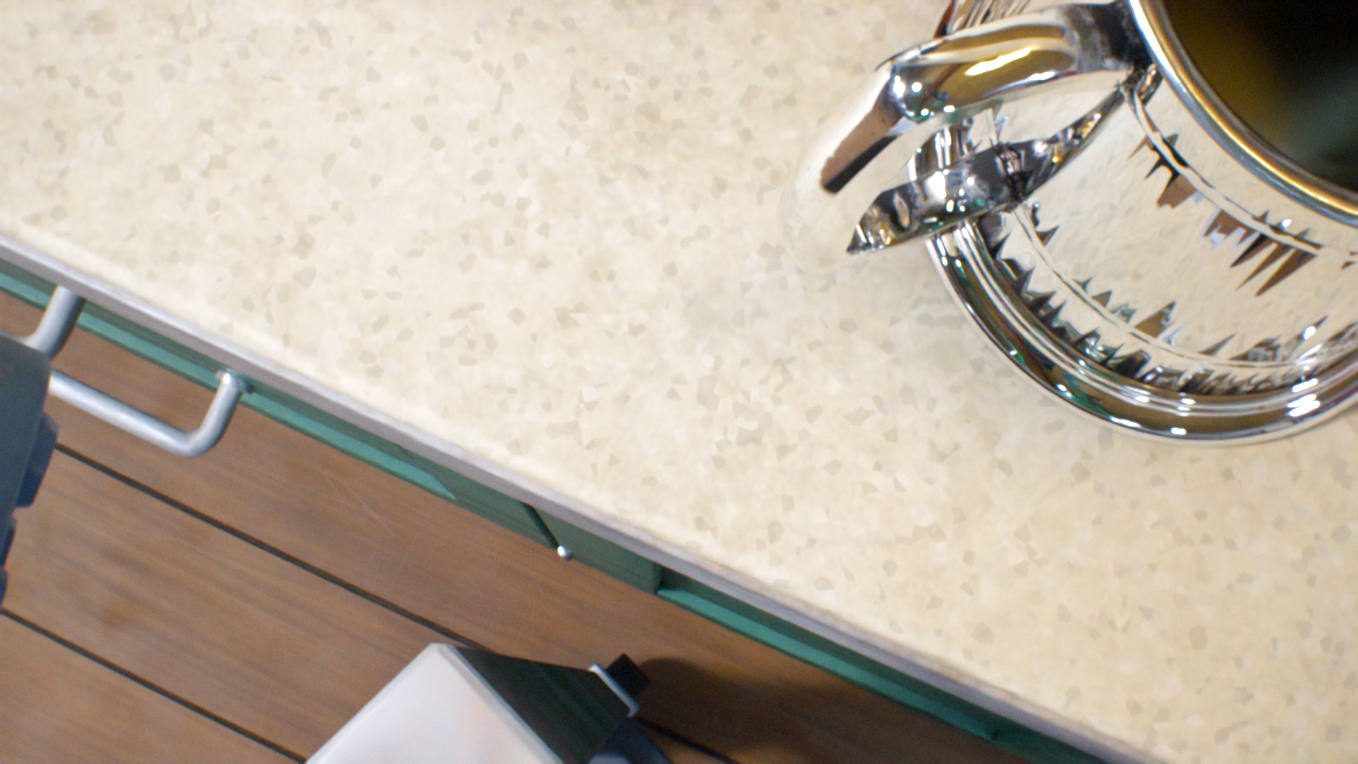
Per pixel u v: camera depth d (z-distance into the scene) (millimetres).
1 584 55
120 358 1274
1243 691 362
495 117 376
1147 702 361
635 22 379
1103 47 263
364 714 325
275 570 1257
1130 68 268
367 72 376
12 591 1251
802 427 368
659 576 1006
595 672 1147
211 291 370
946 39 260
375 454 1103
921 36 379
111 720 1240
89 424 1268
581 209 373
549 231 372
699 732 1246
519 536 1262
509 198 373
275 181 373
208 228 372
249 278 370
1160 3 256
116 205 372
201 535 1259
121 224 371
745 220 373
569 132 375
